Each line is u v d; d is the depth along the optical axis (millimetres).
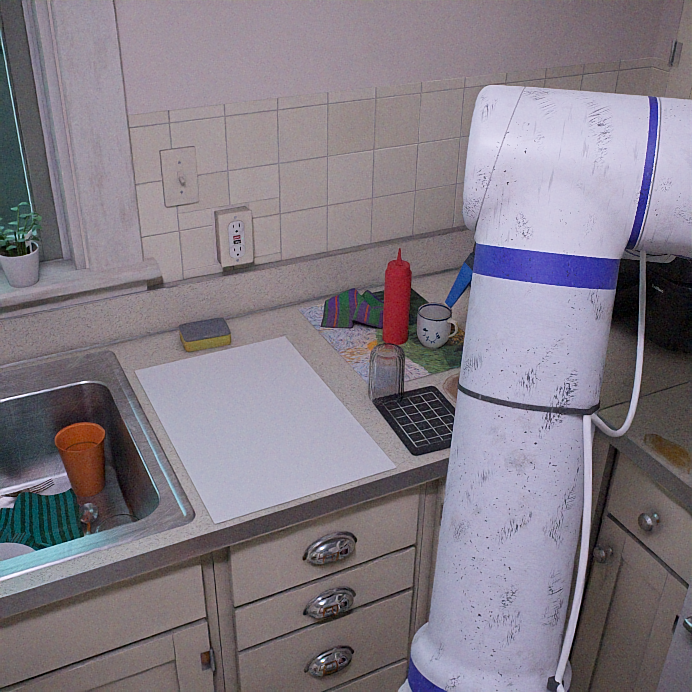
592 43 1979
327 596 1517
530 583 770
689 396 1625
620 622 1707
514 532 762
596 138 706
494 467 762
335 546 1447
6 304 1591
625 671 1726
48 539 1523
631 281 1729
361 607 1597
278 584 1457
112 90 1528
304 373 1669
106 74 1510
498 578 771
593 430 782
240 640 1480
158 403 1574
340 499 1384
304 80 1704
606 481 1655
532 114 722
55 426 1645
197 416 1542
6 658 1267
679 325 1687
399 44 1760
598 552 1657
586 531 750
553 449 751
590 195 715
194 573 1358
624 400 1610
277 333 1805
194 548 1291
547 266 727
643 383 1661
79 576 1217
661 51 2057
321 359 1719
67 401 1634
